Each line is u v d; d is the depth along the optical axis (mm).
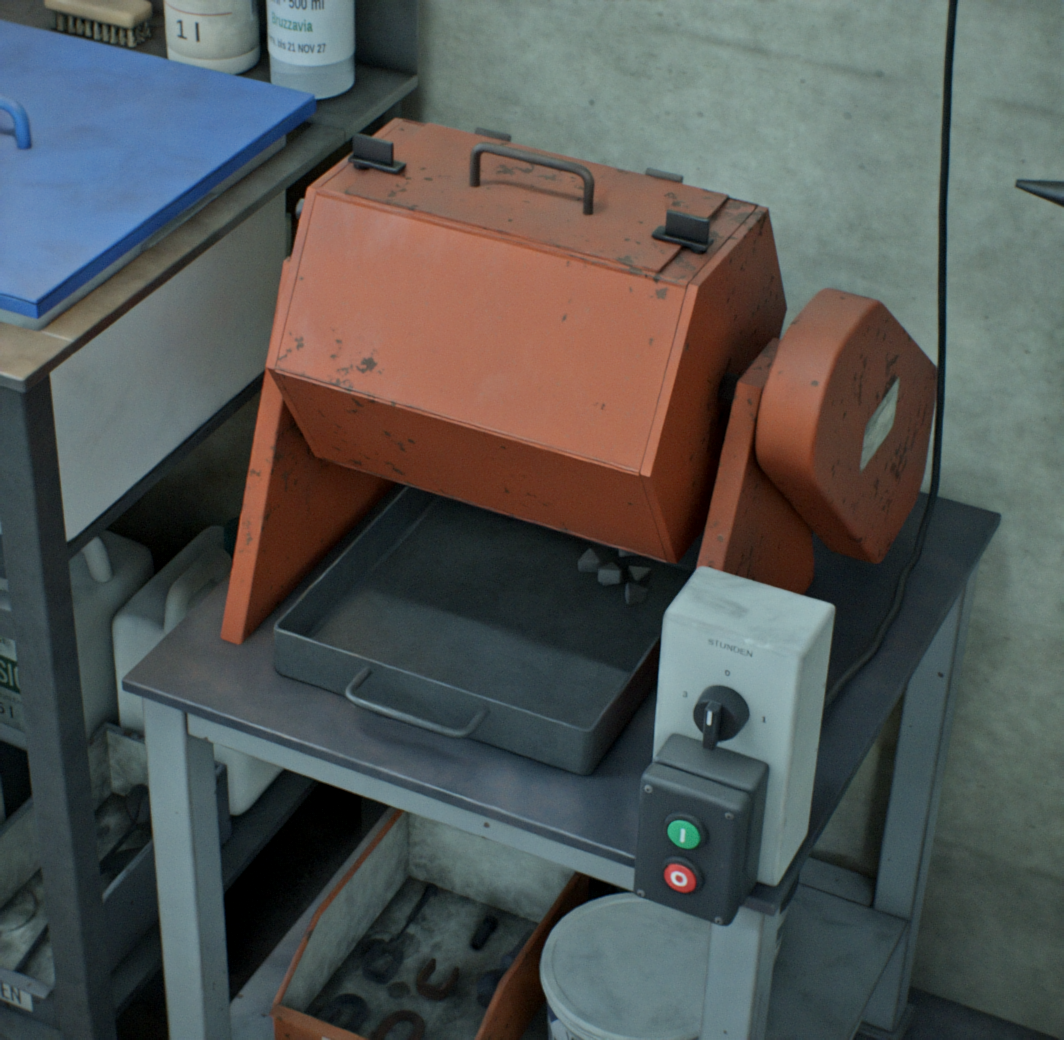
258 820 2376
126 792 2390
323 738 1796
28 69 2027
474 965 2215
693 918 2081
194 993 2029
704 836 1594
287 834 2597
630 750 1794
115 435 1889
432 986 2172
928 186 1969
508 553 1993
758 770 1606
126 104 1976
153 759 1895
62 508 1780
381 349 1714
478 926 2257
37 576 1783
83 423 1839
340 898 2168
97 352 1827
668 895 1643
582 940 2056
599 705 1832
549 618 1920
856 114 1965
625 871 1726
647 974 2025
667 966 2033
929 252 2000
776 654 1566
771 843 1653
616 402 1650
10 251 1765
